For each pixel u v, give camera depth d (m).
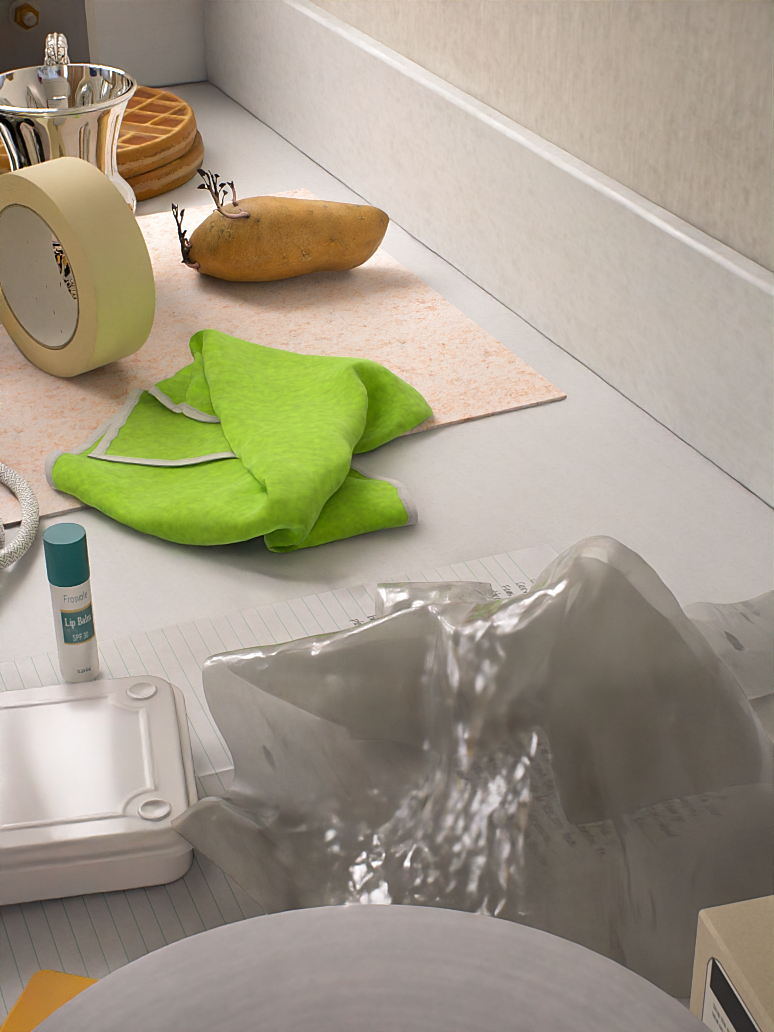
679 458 0.921
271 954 0.296
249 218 1.085
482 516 0.874
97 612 0.806
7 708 0.699
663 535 0.857
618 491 0.893
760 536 0.855
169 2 1.438
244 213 1.082
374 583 0.823
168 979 0.291
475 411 0.965
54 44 1.101
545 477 0.906
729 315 0.871
